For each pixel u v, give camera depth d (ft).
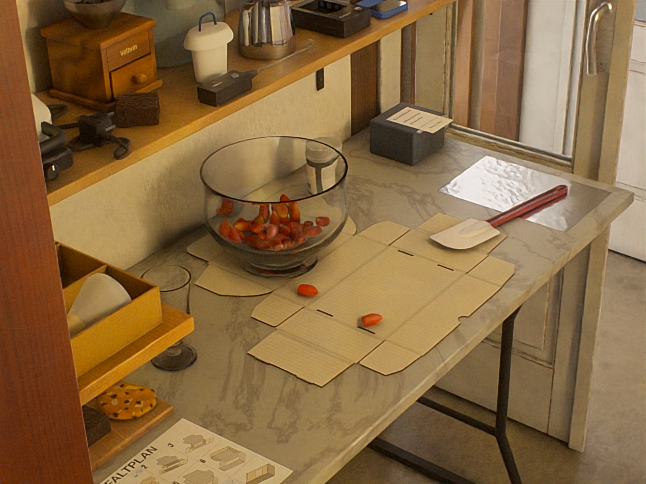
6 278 3.063
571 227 6.947
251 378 5.725
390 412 5.485
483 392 9.312
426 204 7.236
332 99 7.809
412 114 7.817
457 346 5.921
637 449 8.938
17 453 3.292
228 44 6.244
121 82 5.502
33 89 5.710
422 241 6.824
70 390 3.393
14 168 2.974
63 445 3.439
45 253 3.150
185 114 5.457
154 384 5.699
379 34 6.410
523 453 8.928
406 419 9.315
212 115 5.474
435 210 7.166
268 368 5.793
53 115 5.423
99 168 4.985
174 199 6.809
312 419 5.440
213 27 5.705
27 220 3.062
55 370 3.317
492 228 6.879
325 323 6.109
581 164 7.837
